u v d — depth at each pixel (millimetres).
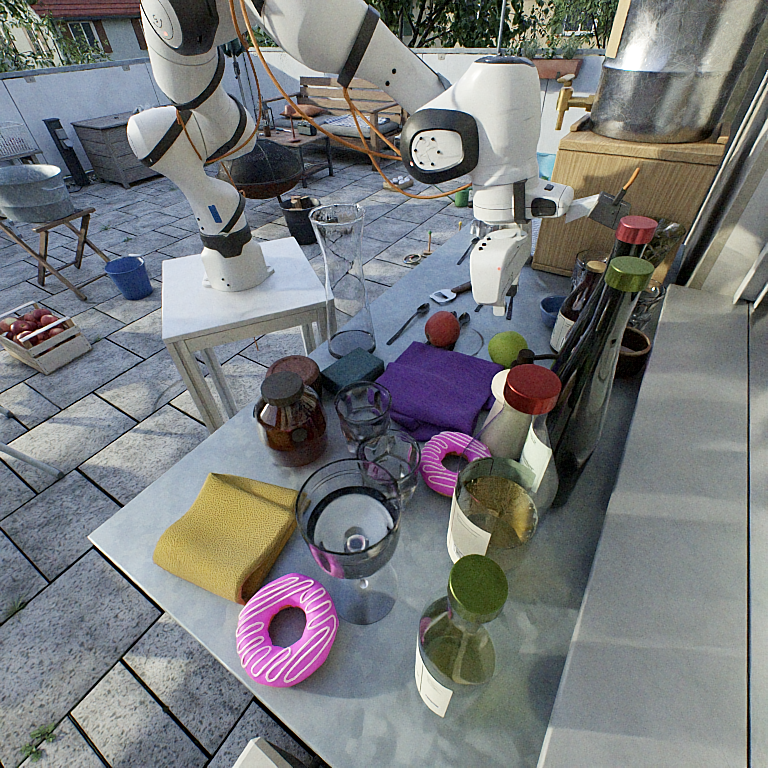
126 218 3766
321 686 399
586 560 481
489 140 498
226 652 423
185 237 3403
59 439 1794
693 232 1167
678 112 723
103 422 1861
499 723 375
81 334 2198
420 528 517
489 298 566
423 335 822
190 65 677
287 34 509
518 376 291
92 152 4356
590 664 362
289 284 1055
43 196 2320
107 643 1199
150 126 781
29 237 3504
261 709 1075
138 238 3411
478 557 241
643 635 378
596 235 882
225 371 2099
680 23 654
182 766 997
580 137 817
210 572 449
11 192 2267
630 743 323
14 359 2231
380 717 381
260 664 386
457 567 238
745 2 626
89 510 1527
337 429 644
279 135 4260
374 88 4754
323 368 756
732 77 702
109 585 1322
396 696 392
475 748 363
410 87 595
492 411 564
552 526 514
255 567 456
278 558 495
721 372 637
